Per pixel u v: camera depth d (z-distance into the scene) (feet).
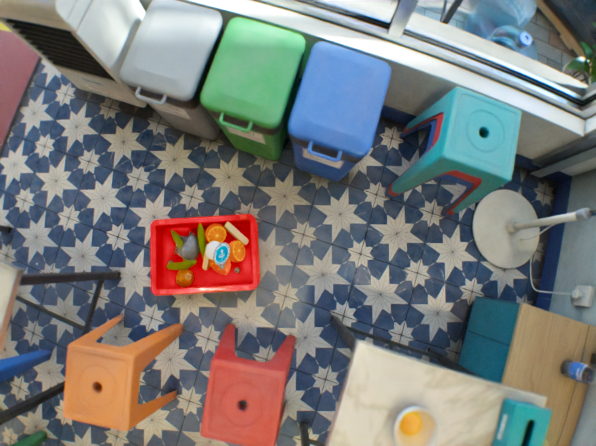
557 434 3.706
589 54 4.937
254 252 5.089
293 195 5.551
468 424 2.840
